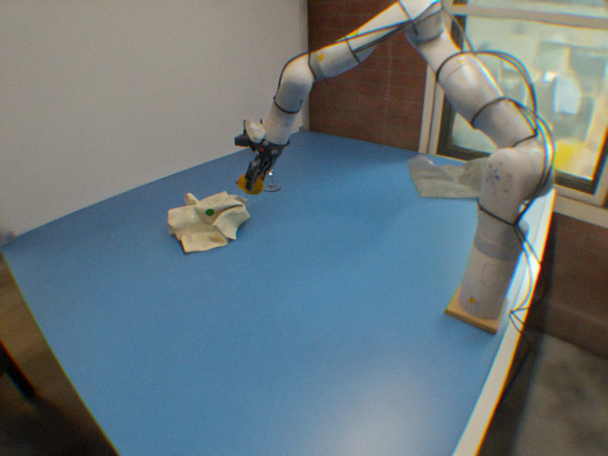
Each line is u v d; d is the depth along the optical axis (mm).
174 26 1197
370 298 735
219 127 1525
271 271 825
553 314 1508
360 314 693
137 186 1301
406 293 745
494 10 1203
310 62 792
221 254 891
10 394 1275
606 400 1189
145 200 1195
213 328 665
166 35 1186
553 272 1443
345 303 723
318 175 1360
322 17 1700
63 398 1294
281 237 959
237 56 1471
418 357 592
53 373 1404
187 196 1051
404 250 891
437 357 589
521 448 1082
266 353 611
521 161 492
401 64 1547
